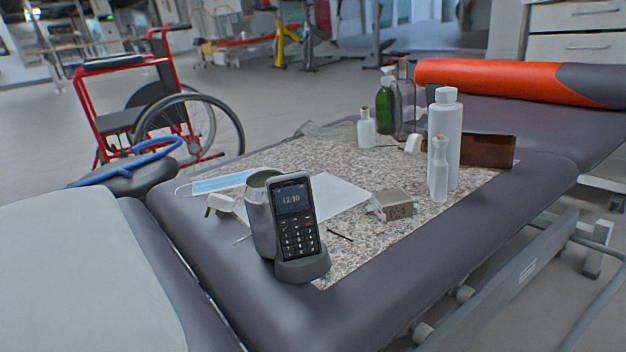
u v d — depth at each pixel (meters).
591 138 0.710
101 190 0.615
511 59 4.383
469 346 0.977
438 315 1.082
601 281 1.121
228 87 5.262
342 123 0.991
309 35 5.358
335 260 0.463
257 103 4.043
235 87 5.185
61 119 4.677
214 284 0.482
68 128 4.132
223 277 0.478
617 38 1.231
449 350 0.777
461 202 0.552
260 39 7.212
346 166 0.725
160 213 0.690
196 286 0.486
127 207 0.698
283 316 0.393
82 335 0.299
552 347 0.945
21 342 0.294
